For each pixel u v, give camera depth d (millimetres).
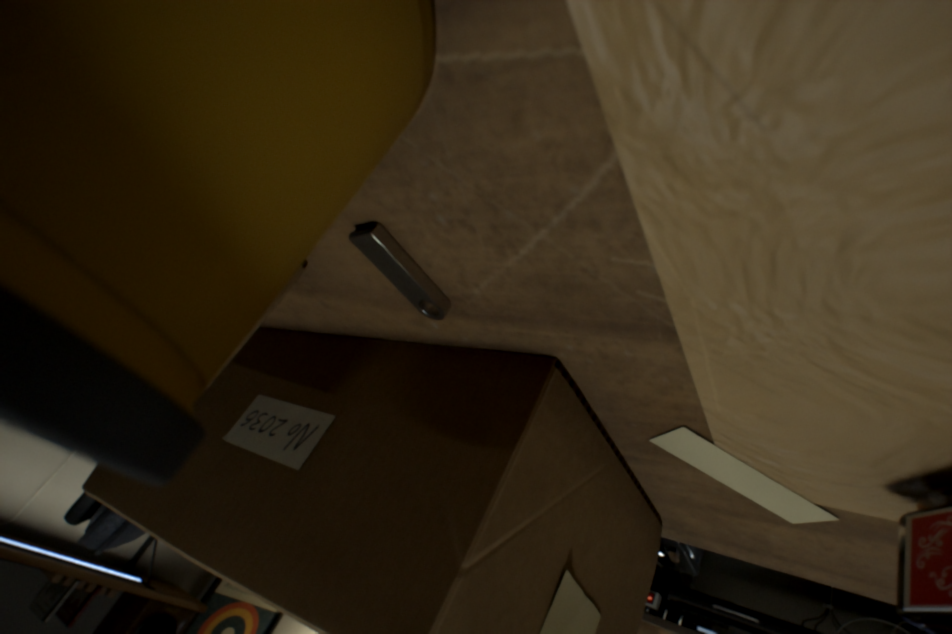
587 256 130
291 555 170
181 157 55
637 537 252
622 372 171
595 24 83
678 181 101
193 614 1822
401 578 148
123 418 53
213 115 57
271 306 181
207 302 64
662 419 187
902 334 111
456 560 145
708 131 90
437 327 196
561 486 185
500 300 163
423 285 166
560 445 182
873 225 93
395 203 143
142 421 56
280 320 258
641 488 253
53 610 1522
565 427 184
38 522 1612
